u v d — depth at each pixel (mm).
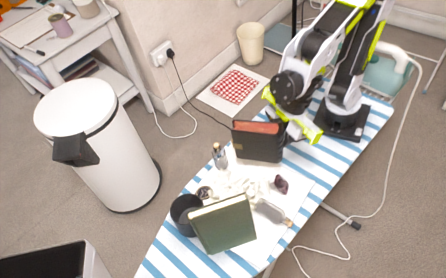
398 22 2603
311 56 714
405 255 1655
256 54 2520
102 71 2421
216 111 2372
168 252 905
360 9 720
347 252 1690
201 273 861
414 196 1820
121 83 2319
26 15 1945
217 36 2421
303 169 997
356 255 1682
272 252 867
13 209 2117
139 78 2170
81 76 2346
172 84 2306
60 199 2112
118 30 1908
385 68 1105
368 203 1828
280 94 723
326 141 1044
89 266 1387
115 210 1980
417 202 1799
